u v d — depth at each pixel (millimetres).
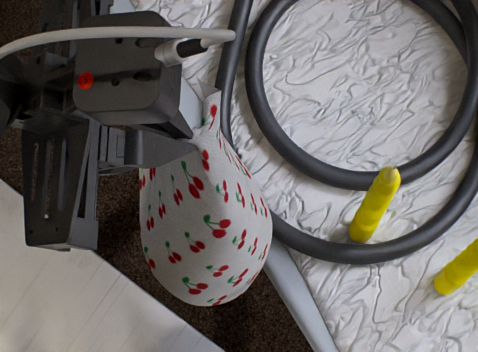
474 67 878
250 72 896
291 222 876
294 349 1719
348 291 859
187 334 917
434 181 884
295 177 886
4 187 957
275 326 1731
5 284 932
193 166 644
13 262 938
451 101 904
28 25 1890
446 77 910
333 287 860
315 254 853
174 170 682
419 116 901
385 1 932
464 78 910
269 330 1729
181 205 695
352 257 850
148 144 564
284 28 925
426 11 919
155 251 764
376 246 852
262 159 891
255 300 1743
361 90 908
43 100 495
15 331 920
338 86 909
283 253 870
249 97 893
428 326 849
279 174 887
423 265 864
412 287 859
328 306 855
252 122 901
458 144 879
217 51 920
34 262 937
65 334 919
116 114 463
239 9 910
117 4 936
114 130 553
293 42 922
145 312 923
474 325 848
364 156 891
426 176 885
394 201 880
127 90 457
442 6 911
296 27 926
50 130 542
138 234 1778
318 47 920
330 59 917
